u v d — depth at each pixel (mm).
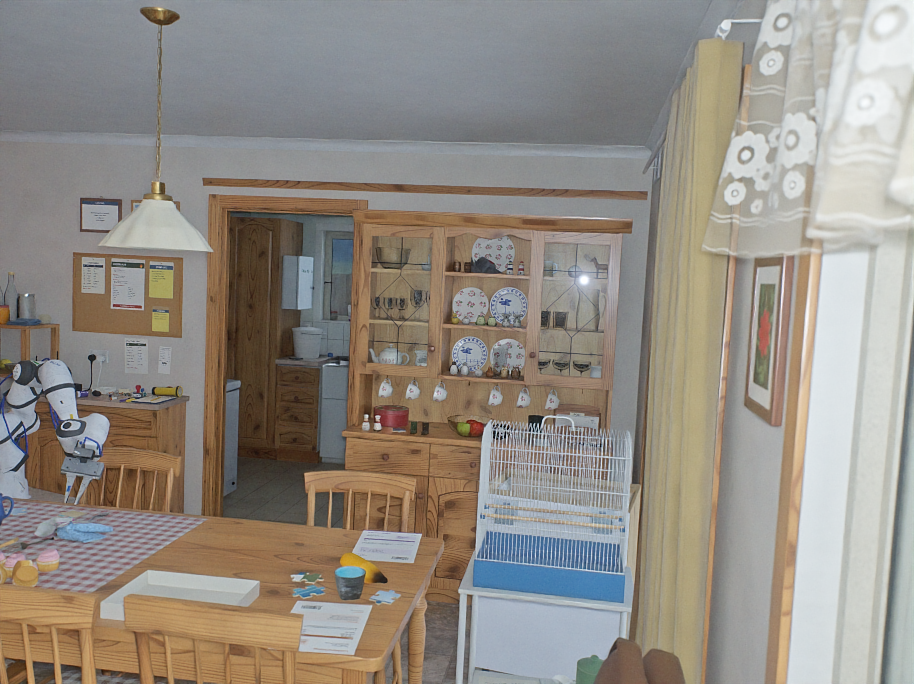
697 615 1672
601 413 4342
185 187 4655
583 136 3993
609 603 2417
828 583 1166
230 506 5621
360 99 3390
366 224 4163
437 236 4109
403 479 3038
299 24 2401
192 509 4801
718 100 1617
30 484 4573
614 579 2421
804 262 1166
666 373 1826
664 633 1729
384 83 3085
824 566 1165
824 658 1174
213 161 4616
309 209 4542
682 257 1682
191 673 2061
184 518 2914
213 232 4630
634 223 4272
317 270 7370
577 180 4302
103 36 2647
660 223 2113
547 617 3158
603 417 4342
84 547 2579
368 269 4180
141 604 1840
